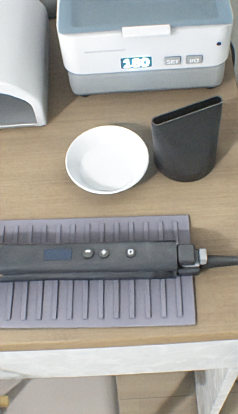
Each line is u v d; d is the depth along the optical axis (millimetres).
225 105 684
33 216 623
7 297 573
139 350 586
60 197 633
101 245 558
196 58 635
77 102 700
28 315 563
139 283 574
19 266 552
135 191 631
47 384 833
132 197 628
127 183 629
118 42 614
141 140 639
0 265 553
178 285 568
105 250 553
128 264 547
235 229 600
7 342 554
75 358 604
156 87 683
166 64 642
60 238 603
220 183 630
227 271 577
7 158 664
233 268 578
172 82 676
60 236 604
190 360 626
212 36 610
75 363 620
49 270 553
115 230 603
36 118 671
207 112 586
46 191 638
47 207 628
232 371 746
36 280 572
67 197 633
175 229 599
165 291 566
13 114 688
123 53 628
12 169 656
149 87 683
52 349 568
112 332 553
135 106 691
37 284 580
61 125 684
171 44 619
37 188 641
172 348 585
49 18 777
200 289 569
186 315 554
